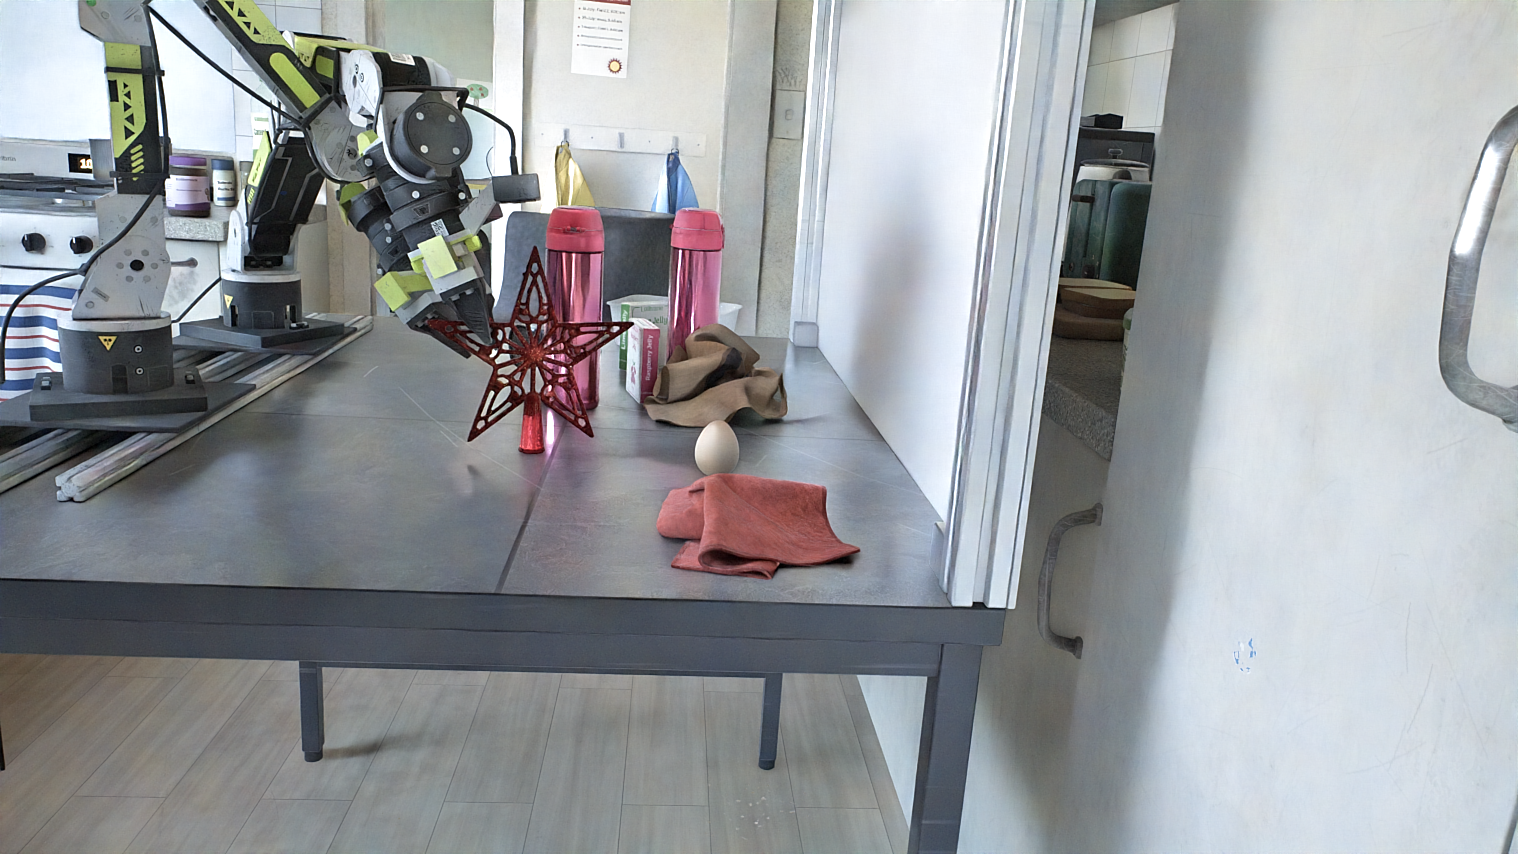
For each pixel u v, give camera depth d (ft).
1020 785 3.661
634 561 2.624
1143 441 2.699
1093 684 2.934
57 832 5.508
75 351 3.256
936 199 3.339
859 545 2.840
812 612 2.457
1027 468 2.413
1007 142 2.237
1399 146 1.793
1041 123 2.260
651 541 2.765
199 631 2.389
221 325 4.516
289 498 2.897
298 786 6.028
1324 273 1.983
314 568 2.452
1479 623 1.569
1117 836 2.740
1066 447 3.389
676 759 6.552
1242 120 2.297
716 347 4.280
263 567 2.438
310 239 8.258
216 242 6.737
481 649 2.452
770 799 6.212
